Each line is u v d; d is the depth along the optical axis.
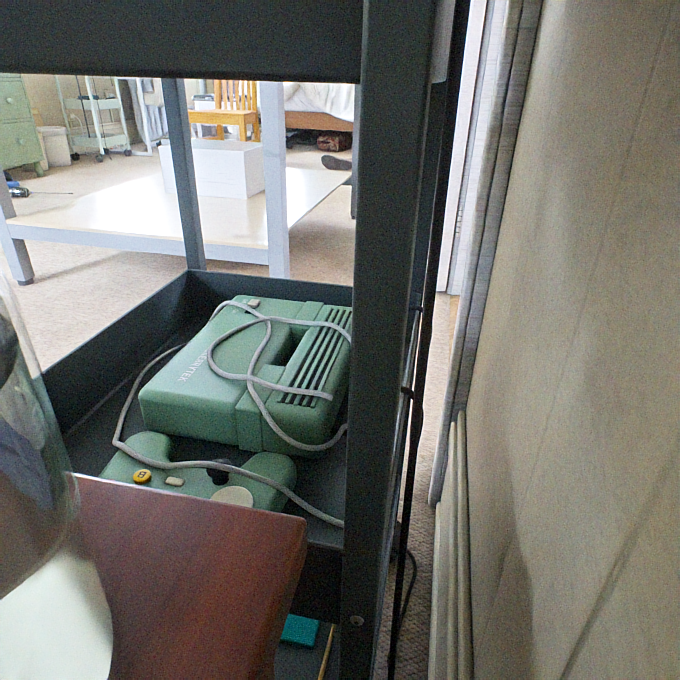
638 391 0.168
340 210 2.717
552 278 0.308
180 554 0.154
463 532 0.532
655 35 0.192
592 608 0.184
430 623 0.660
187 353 0.439
